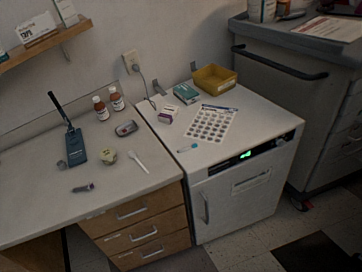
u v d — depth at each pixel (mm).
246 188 933
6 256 944
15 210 935
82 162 975
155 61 1171
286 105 971
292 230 1144
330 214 1118
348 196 1136
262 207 1081
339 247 1011
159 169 794
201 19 1074
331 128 832
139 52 1127
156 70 1203
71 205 838
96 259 1487
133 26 1046
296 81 869
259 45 972
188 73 1246
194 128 927
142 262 1219
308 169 996
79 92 1207
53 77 1133
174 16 1046
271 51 924
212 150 816
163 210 914
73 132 1149
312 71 784
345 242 1013
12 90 1137
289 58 854
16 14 937
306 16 860
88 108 1251
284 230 1161
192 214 995
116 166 888
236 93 970
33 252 1162
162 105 1122
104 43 1073
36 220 852
